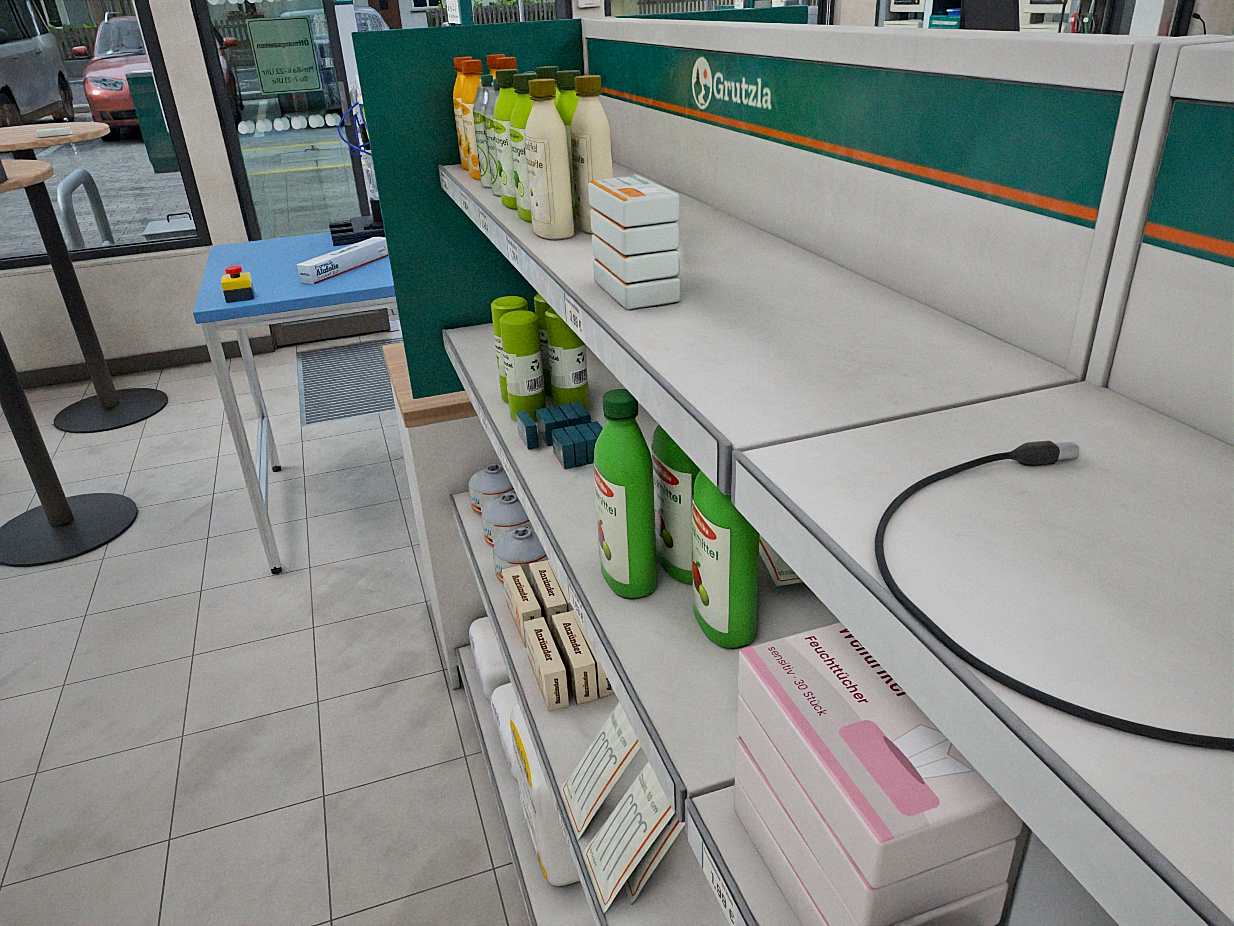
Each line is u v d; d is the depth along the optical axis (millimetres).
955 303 758
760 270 913
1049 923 540
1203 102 518
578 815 1104
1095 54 576
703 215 1142
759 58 992
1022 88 643
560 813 1134
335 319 4322
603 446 872
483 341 1635
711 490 789
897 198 806
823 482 523
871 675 577
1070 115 607
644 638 868
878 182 829
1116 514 479
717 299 835
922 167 764
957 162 722
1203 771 325
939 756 515
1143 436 556
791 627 873
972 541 462
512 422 1320
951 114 718
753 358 700
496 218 1167
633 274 802
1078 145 606
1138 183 564
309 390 3809
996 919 543
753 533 791
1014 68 642
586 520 1067
